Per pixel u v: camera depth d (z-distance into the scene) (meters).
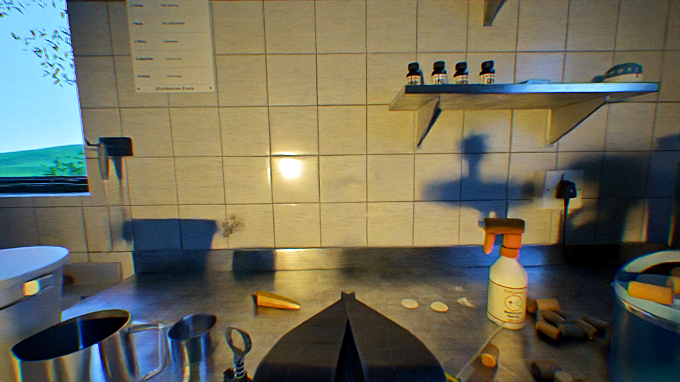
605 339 0.472
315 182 0.809
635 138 0.806
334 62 0.768
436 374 0.060
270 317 0.567
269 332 0.517
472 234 0.835
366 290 0.680
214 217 0.818
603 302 0.608
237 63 0.765
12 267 0.380
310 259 0.810
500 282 0.516
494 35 0.765
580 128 0.800
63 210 0.810
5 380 0.352
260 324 0.543
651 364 0.337
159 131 0.785
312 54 0.765
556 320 0.517
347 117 0.787
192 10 0.743
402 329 0.082
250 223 0.822
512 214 0.829
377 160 0.803
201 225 0.820
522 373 0.410
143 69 0.760
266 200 0.814
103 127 0.782
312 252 0.808
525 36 0.766
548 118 0.790
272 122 0.786
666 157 0.814
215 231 0.823
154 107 0.778
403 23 0.758
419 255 0.813
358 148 0.798
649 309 0.335
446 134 0.797
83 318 0.375
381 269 0.811
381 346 0.072
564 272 0.772
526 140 0.802
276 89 0.775
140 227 0.819
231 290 0.690
